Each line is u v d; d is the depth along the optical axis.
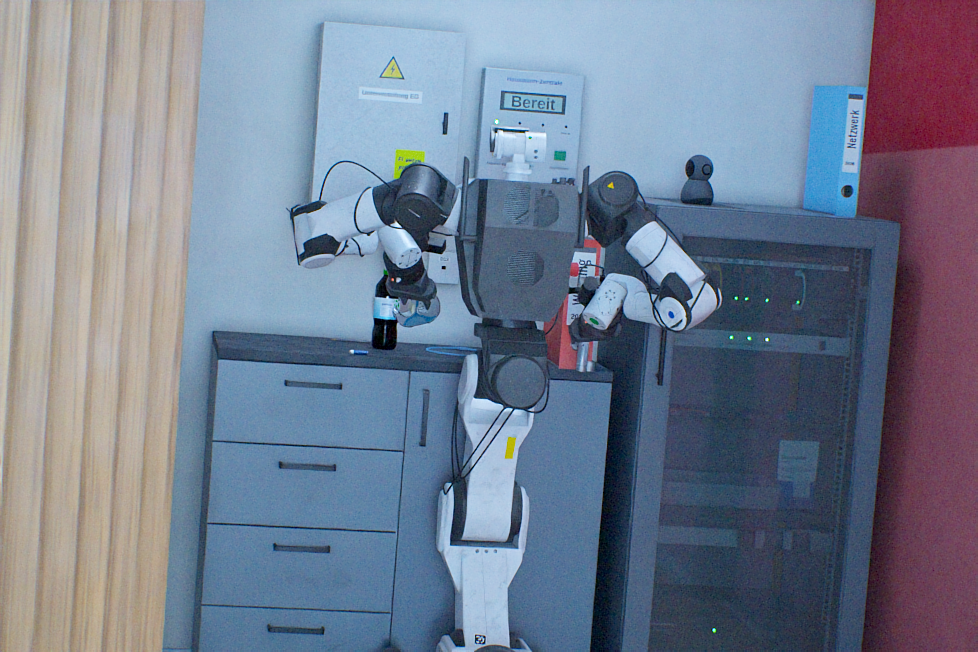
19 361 2.734
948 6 5.670
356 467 5.723
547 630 5.832
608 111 6.157
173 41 3.347
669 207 5.608
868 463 5.742
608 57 6.143
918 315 5.743
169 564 6.104
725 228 5.633
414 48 5.965
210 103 6.005
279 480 5.698
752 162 6.226
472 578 5.345
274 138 6.037
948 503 5.456
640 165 6.183
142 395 3.231
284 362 6.042
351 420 5.710
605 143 6.164
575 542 5.821
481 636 5.276
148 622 3.422
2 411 2.580
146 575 3.415
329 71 5.940
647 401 5.646
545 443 5.785
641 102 6.167
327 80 5.941
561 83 6.068
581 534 5.821
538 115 6.068
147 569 3.414
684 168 6.201
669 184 6.199
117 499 3.240
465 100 6.099
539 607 5.823
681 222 5.616
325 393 5.694
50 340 2.737
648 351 5.635
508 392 5.056
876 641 5.900
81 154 2.877
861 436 5.732
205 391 6.074
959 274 5.480
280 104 6.031
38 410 2.743
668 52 6.165
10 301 2.570
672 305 5.169
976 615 5.237
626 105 6.162
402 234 5.463
